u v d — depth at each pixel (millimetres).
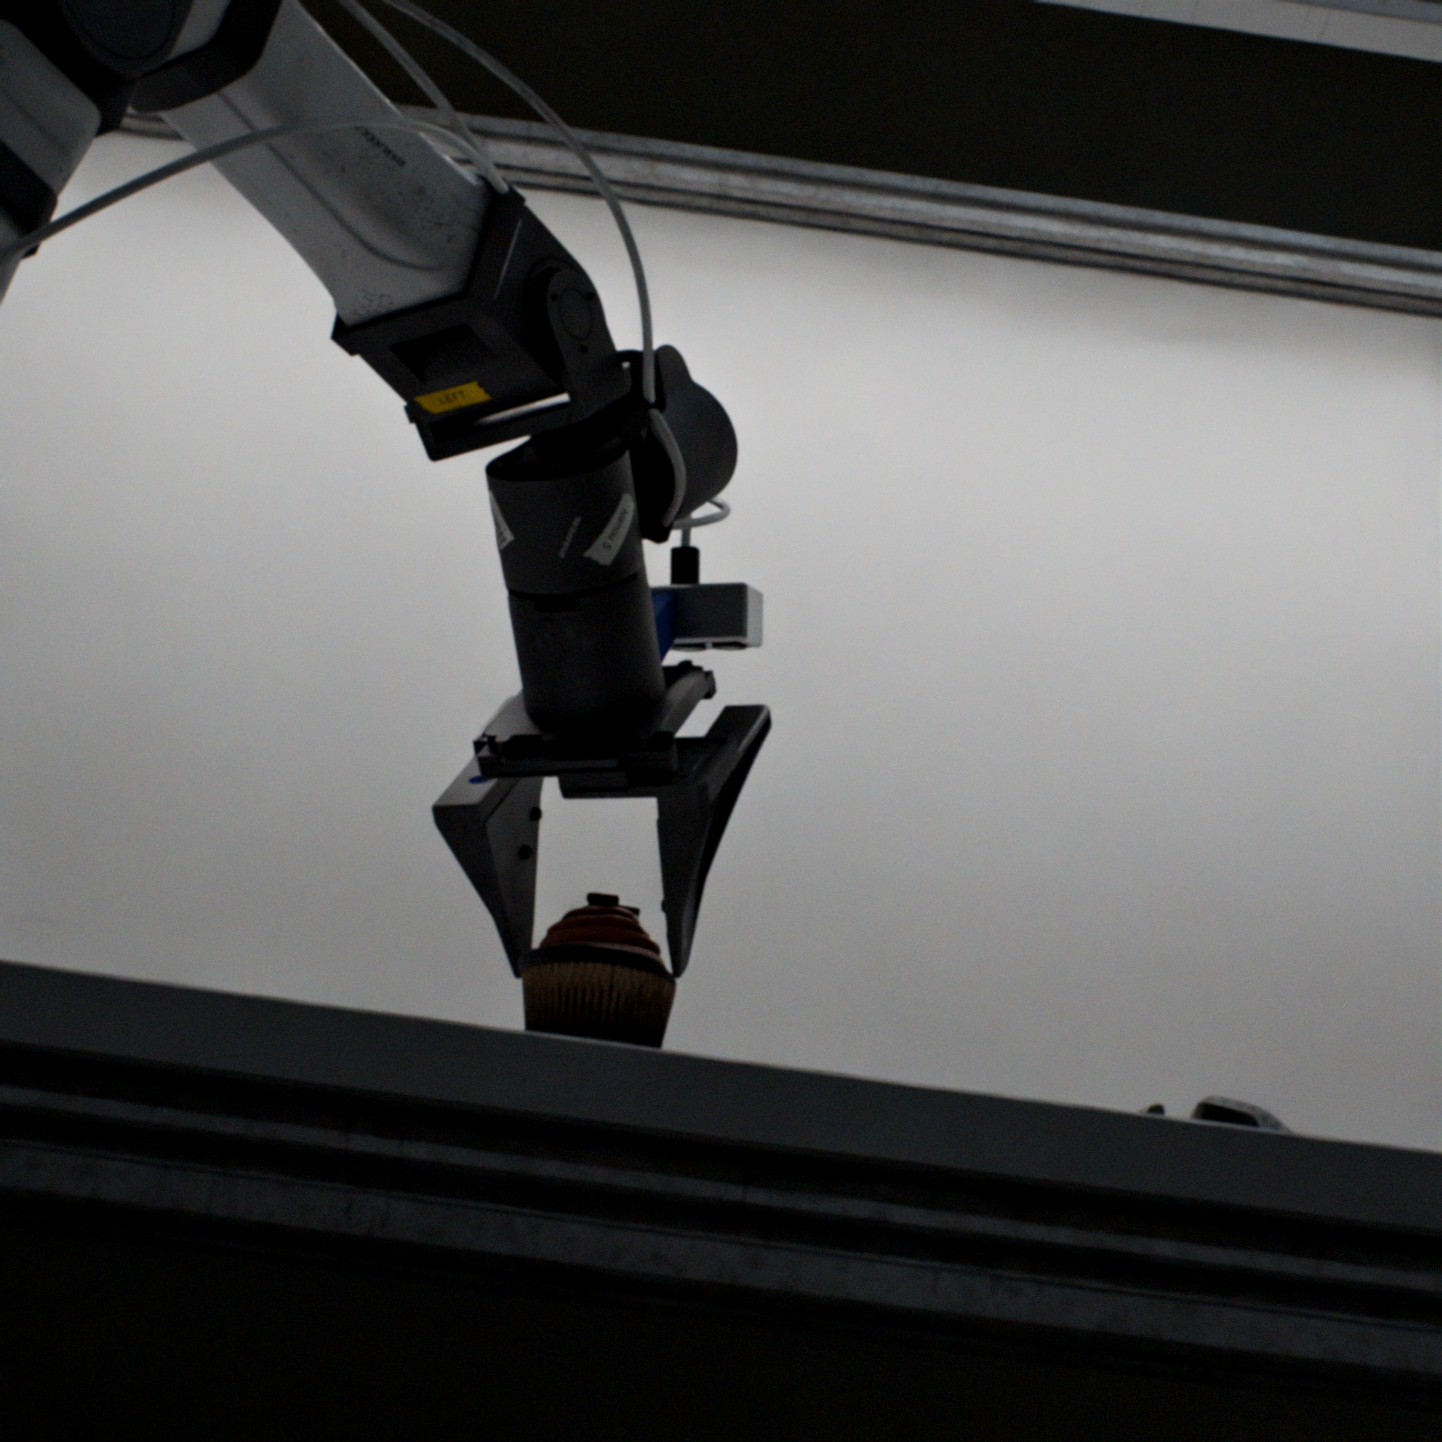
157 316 2065
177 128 1168
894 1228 819
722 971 1912
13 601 1972
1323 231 4146
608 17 3910
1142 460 2082
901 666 2006
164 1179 807
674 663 1993
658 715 1291
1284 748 2005
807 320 2105
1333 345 2132
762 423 2070
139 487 2013
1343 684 2027
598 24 3925
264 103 1149
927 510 2053
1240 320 2134
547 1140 820
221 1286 998
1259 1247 824
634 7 3887
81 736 1939
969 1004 1916
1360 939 1955
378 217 1189
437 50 4007
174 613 1978
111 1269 995
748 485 2050
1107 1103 1897
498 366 1240
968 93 3969
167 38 1076
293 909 1905
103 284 2072
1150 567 2050
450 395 1260
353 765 1946
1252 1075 1912
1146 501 2070
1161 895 1956
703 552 2027
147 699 1953
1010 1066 1902
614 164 2107
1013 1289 814
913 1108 821
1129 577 2046
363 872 1918
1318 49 3814
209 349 2058
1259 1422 1009
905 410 2083
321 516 2015
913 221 2120
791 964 1917
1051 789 1979
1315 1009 1934
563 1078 817
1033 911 1945
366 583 1998
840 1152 815
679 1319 972
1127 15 3798
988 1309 811
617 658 1285
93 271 2075
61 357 2047
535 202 2125
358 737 1954
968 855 1956
